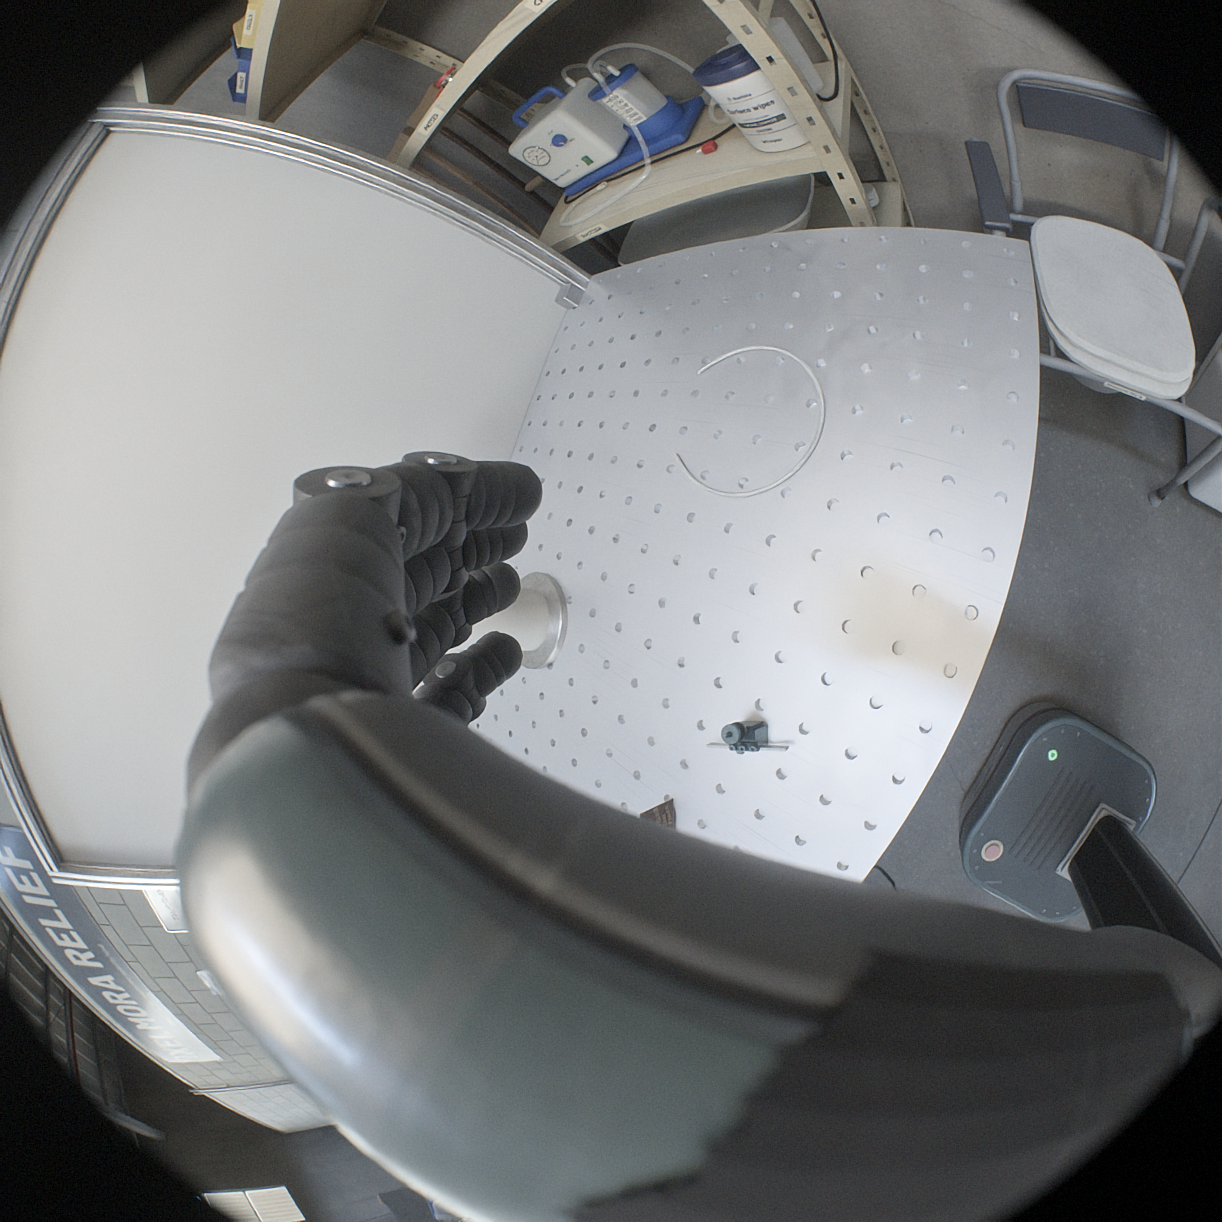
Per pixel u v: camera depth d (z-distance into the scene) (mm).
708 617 439
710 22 201
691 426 470
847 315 335
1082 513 556
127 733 330
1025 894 415
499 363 645
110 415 217
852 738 324
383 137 547
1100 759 373
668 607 475
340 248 368
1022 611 675
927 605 290
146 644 352
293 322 380
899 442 309
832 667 345
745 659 406
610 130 462
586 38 277
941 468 282
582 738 551
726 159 378
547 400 681
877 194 498
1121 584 478
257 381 381
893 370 307
